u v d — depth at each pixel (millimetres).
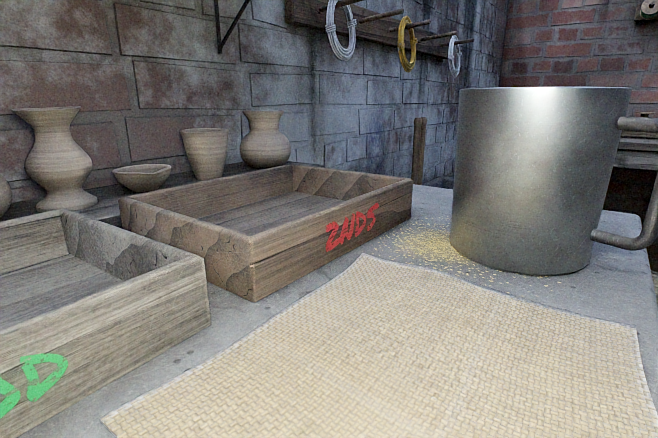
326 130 1057
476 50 1981
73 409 180
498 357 213
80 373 182
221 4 719
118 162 618
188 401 182
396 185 426
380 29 1133
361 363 209
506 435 161
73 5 528
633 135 1728
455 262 342
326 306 265
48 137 418
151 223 343
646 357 213
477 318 249
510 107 283
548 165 282
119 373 200
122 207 373
